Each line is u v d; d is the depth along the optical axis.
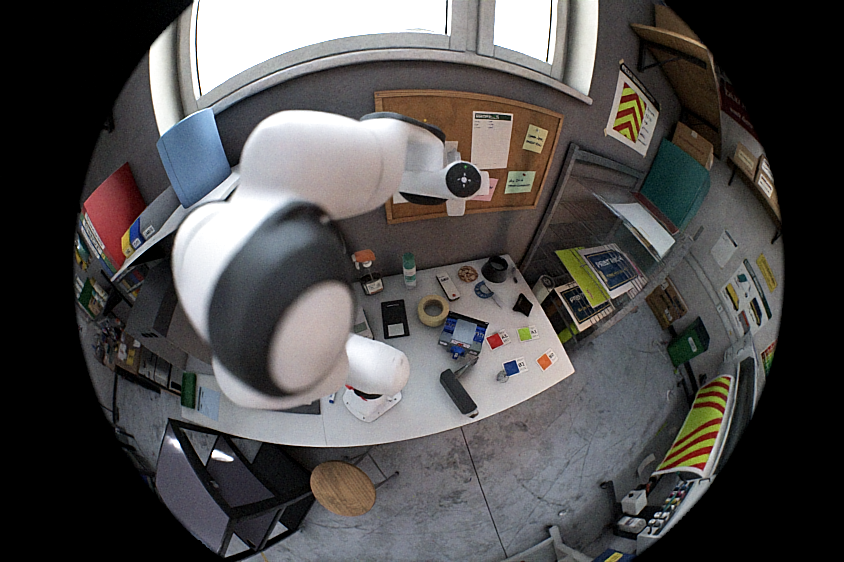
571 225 1.054
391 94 0.400
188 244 0.065
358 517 0.618
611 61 0.283
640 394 1.065
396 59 0.323
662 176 0.696
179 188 0.188
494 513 0.659
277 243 0.075
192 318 0.060
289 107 0.344
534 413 1.205
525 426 1.143
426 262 0.972
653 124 0.496
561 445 0.976
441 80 0.404
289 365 0.071
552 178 0.754
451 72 0.388
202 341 0.425
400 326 0.779
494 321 0.809
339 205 0.156
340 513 0.384
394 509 0.710
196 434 0.589
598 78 0.369
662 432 0.633
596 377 1.320
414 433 0.524
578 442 0.954
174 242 0.077
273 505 0.253
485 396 0.609
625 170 0.733
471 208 0.778
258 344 0.058
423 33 0.345
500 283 0.940
